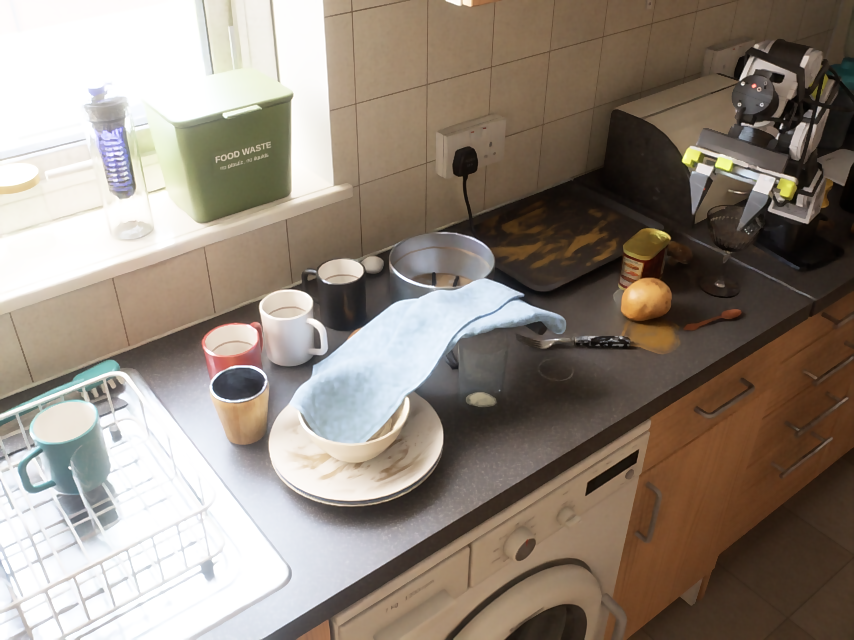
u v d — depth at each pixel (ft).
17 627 3.159
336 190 4.818
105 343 4.417
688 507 5.444
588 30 5.578
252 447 3.920
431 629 3.993
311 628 3.285
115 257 4.209
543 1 5.207
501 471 3.810
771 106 3.890
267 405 3.894
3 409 4.116
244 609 3.213
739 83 3.923
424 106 5.009
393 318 4.127
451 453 3.899
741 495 6.182
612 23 5.691
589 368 4.412
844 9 7.495
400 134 4.995
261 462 3.842
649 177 5.713
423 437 3.876
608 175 5.997
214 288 4.683
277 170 4.591
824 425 6.643
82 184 4.507
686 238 5.510
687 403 4.677
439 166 5.254
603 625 5.414
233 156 4.366
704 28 6.352
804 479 7.002
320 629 3.453
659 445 4.708
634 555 5.249
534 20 5.234
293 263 4.950
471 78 5.136
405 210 5.311
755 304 4.902
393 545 3.468
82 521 3.496
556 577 4.386
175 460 3.837
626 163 5.827
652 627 6.564
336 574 3.349
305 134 4.912
